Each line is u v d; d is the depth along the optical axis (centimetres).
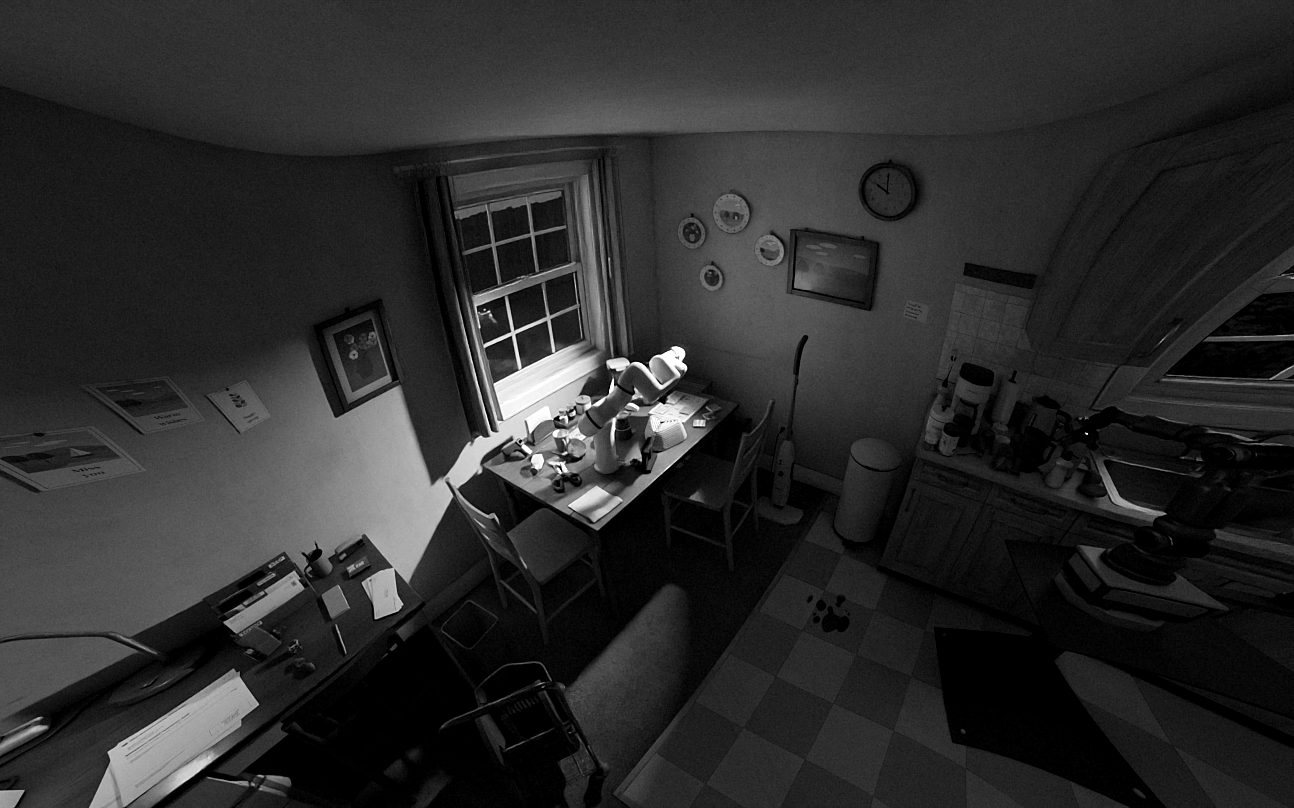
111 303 102.8
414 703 141.7
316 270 133.7
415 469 196.7
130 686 120.2
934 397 223.8
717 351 304.9
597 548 196.4
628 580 249.1
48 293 98.5
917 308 211.6
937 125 137.1
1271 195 117.5
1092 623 121.9
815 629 213.4
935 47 61.0
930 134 163.9
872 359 241.7
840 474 291.1
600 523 182.8
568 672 200.9
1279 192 117.1
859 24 51.0
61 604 113.9
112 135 99.1
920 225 190.0
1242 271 123.2
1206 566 138.8
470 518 196.7
